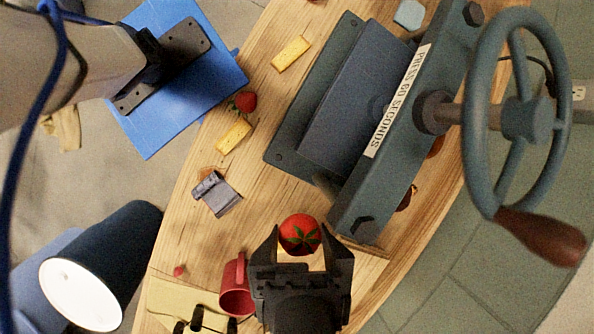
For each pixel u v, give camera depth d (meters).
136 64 0.174
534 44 0.362
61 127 0.970
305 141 0.300
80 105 0.992
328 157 0.311
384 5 0.384
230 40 1.091
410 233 0.506
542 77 0.332
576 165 0.233
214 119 0.385
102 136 1.068
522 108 0.103
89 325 0.615
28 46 0.056
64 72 0.082
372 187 0.223
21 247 1.066
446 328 0.331
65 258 0.528
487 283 0.309
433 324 0.360
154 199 1.220
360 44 0.280
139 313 0.455
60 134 0.986
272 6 0.352
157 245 0.421
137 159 1.145
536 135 0.097
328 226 0.481
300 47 0.362
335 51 0.369
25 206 1.020
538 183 0.126
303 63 0.389
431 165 0.496
